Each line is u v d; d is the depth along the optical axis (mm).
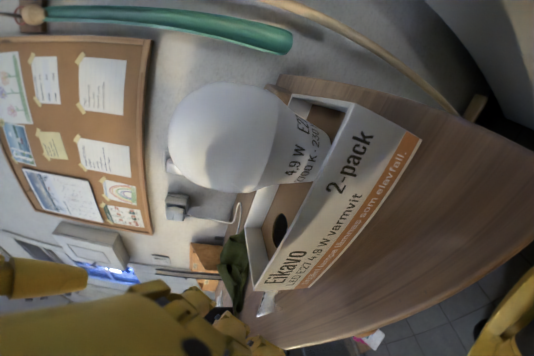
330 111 97
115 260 578
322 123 103
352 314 85
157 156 422
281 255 95
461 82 377
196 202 540
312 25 282
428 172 65
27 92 216
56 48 190
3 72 163
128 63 263
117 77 274
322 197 76
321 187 73
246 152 66
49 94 242
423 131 69
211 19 225
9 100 205
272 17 265
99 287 1157
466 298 424
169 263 746
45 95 239
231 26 238
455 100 419
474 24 153
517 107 267
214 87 65
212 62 310
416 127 73
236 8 245
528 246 281
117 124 337
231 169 69
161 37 255
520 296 167
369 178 75
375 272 81
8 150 273
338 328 90
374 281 80
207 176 71
